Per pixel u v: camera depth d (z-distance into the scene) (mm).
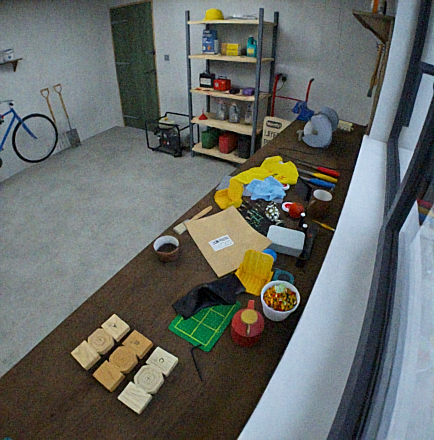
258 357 607
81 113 3856
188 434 459
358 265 588
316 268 838
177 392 536
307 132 1524
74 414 470
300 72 2528
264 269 788
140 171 3171
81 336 636
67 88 3471
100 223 2392
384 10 1265
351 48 2122
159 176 3069
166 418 486
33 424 432
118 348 600
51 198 2727
